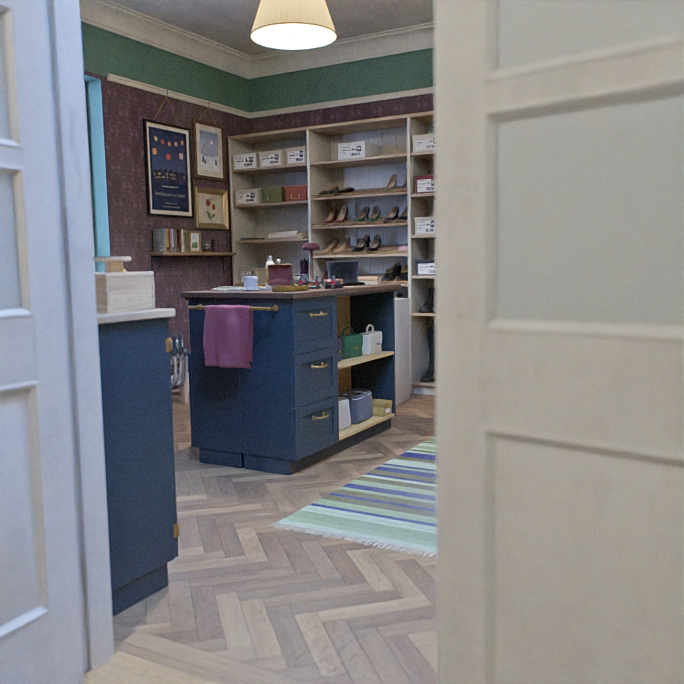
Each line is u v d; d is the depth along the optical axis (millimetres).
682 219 955
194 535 2861
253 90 6701
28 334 1674
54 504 1755
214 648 2020
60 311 1751
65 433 1777
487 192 1118
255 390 3682
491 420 1148
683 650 1002
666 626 1008
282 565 2561
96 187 5368
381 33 5896
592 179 1026
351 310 4679
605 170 1013
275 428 3645
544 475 1104
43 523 1729
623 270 1010
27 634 1701
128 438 2233
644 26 964
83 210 1837
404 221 5783
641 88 959
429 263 5642
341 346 4145
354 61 6180
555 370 1072
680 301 966
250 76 6684
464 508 1195
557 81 1031
